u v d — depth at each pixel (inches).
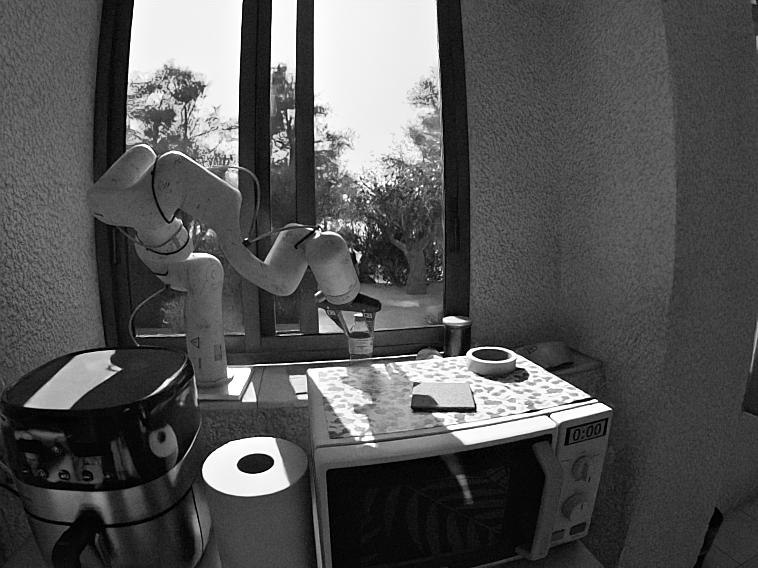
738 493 50.74
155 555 16.60
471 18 41.72
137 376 20.10
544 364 37.40
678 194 29.23
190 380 21.97
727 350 32.68
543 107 44.38
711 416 33.47
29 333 26.04
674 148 28.90
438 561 19.12
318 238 26.99
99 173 37.48
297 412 34.88
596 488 20.68
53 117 29.13
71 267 33.21
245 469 19.72
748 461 50.05
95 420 15.26
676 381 31.39
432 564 19.08
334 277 27.09
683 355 31.31
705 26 28.41
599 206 39.42
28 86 25.01
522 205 45.12
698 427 33.20
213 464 18.69
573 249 44.45
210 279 34.19
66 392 17.17
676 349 30.95
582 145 41.24
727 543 43.85
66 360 21.98
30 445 14.48
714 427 33.69
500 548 19.79
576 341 44.18
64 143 31.36
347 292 28.83
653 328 32.35
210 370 34.95
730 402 33.83
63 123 30.92
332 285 27.74
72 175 33.20
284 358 43.02
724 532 46.15
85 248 36.06
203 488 21.50
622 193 35.93
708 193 29.95
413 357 44.71
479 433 19.26
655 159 31.12
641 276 33.86
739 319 32.71
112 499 15.52
